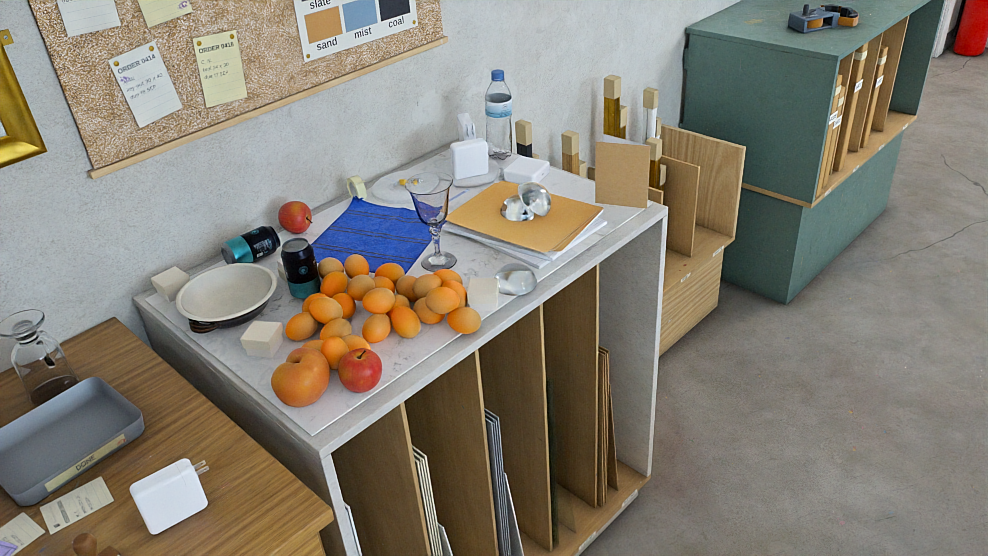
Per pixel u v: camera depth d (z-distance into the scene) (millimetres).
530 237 1509
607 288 1847
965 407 2326
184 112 1436
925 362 2495
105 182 1390
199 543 1041
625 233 1556
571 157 2206
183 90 1420
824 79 2312
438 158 1885
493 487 1604
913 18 2852
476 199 1649
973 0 4400
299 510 1074
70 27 1248
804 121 2415
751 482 2157
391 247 1566
